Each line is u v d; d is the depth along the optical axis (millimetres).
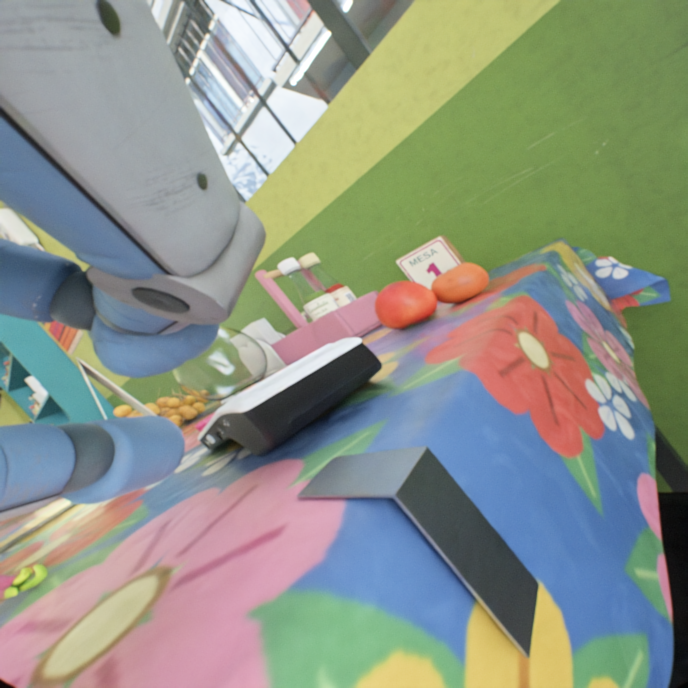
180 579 82
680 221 462
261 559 73
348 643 55
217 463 179
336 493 81
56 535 205
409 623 63
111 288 54
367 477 81
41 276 79
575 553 104
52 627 91
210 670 51
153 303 56
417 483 74
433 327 262
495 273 433
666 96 418
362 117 604
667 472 472
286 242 823
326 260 788
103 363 90
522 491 104
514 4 448
